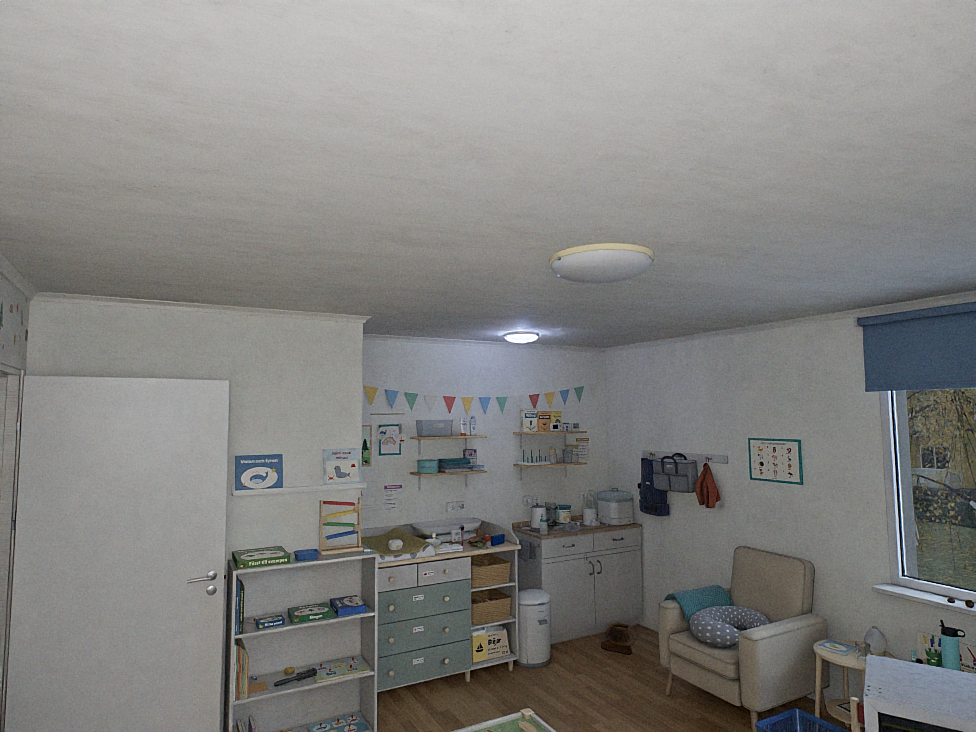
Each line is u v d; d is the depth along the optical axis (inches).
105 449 115.20
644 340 201.81
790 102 47.91
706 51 41.10
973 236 84.83
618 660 176.06
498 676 165.83
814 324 154.52
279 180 63.03
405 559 154.37
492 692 156.28
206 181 63.16
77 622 111.10
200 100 47.00
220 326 134.12
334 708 138.86
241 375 135.46
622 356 218.69
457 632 159.94
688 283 114.12
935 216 76.05
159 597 117.66
